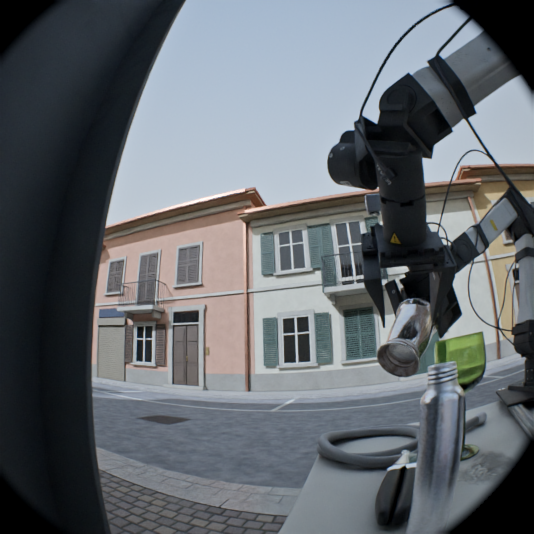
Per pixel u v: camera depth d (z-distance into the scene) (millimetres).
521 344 403
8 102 102
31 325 122
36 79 119
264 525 1110
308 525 199
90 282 122
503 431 281
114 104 170
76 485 93
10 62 94
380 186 300
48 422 110
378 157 280
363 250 362
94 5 151
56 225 147
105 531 81
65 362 115
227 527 1089
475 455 249
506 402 361
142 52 192
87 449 97
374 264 341
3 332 103
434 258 290
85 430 100
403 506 164
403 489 197
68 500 92
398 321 377
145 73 171
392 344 362
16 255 118
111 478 1549
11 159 112
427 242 304
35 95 121
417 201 281
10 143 110
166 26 201
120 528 898
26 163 123
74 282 126
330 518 207
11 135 110
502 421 327
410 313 373
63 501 93
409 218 291
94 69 171
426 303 376
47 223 140
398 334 355
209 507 1337
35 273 130
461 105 223
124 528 906
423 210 289
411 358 348
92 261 125
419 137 278
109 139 154
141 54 191
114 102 172
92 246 128
